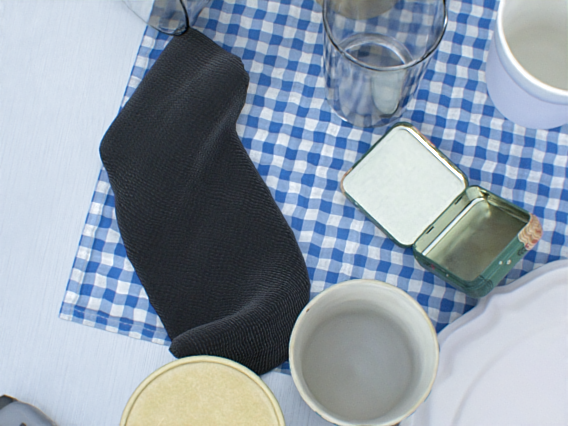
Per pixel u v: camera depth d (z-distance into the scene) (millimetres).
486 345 747
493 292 745
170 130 757
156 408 682
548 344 753
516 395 746
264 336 732
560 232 776
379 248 773
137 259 762
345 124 791
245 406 682
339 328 744
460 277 724
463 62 801
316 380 738
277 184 782
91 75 799
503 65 714
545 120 752
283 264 760
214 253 764
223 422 680
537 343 753
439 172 782
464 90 797
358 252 773
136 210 761
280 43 803
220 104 758
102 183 782
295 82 797
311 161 786
